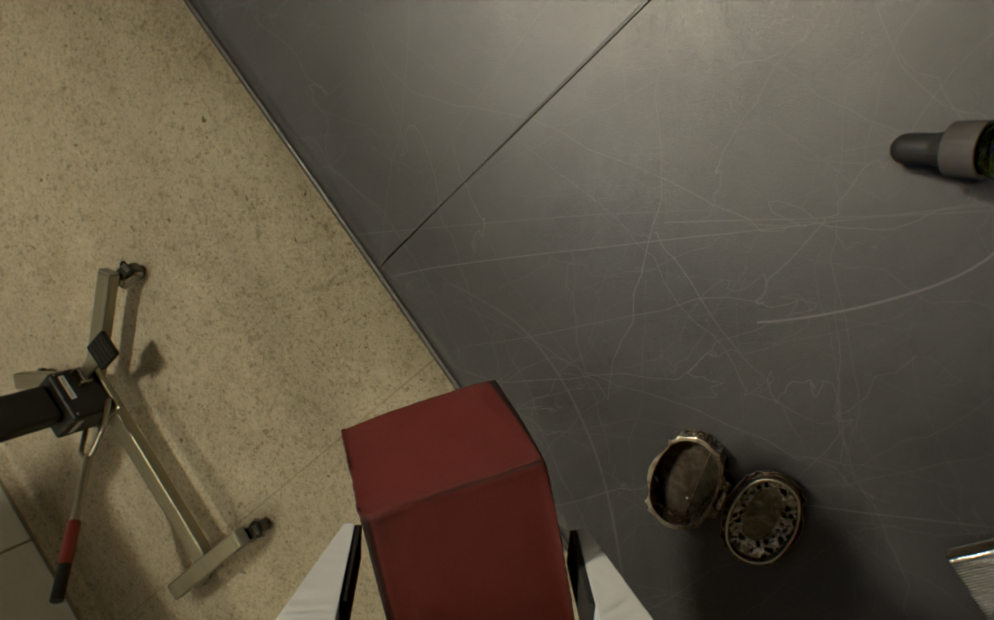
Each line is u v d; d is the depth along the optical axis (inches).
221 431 71.53
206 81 65.54
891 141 13.17
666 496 15.88
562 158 15.79
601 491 16.62
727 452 15.23
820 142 13.63
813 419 14.42
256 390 68.74
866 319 13.76
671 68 14.55
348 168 18.31
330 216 61.98
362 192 18.24
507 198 16.49
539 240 16.31
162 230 70.79
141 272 72.19
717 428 15.24
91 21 70.33
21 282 80.97
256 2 18.72
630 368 15.84
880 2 12.95
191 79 66.24
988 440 13.28
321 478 66.88
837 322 13.97
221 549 68.31
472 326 17.44
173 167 68.89
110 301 70.41
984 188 12.72
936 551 13.90
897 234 13.35
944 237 13.06
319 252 63.08
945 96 12.76
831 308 13.98
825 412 14.31
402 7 16.93
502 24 15.94
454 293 17.51
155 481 70.86
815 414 14.39
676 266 15.09
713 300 14.87
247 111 64.08
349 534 8.86
